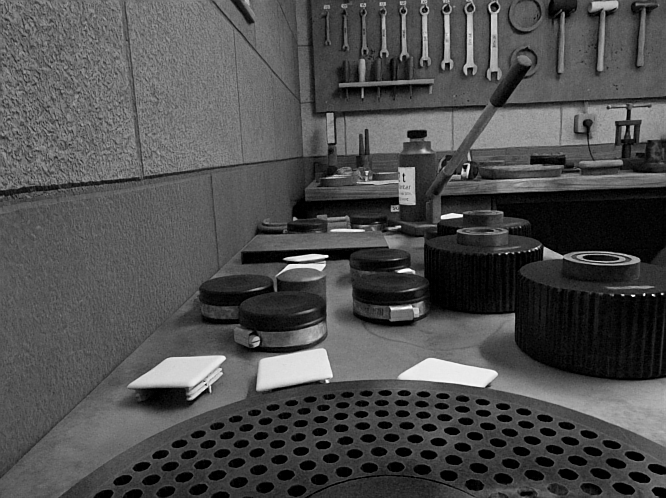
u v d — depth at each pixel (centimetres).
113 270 42.1
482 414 24.8
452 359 39.6
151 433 30.8
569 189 176.1
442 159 220.4
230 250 84.6
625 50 229.7
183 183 61.2
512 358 39.3
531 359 39.0
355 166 243.8
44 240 32.7
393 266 61.4
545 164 195.9
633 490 18.8
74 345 35.7
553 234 249.4
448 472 20.3
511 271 49.0
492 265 48.8
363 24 229.4
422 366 34.5
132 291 45.7
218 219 77.4
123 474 21.0
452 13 228.6
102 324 39.9
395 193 177.8
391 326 47.6
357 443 22.4
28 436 30.3
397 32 230.6
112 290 41.8
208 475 20.7
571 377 35.7
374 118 241.4
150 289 49.8
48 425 32.4
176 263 57.7
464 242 53.0
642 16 224.4
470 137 81.5
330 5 229.2
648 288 35.0
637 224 247.5
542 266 42.5
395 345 42.9
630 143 207.2
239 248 91.7
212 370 35.5
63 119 35.5
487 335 44.3
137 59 48.8
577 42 229.6
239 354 42.4
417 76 233.9
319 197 178.7
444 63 230.7
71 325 35.5
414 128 241.8
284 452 22.0
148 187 50.3
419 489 19.2
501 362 38.7
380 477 20.0
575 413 24.1
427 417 24.8
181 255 59.5
